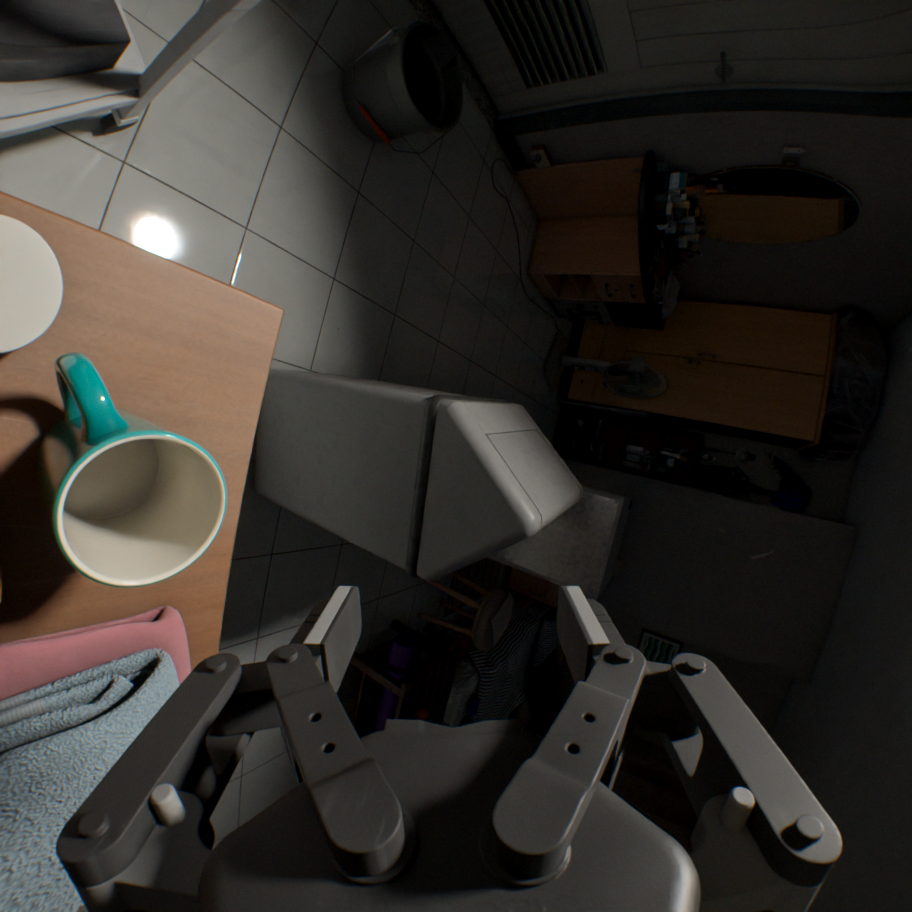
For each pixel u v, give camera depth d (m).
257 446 1.032
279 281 1.003
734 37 0.977
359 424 0.811
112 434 0.151
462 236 1.653
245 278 0.922
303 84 0.894
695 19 0.968
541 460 0.818
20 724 0.147
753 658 2.456
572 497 0.823
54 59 0.336
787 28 0.868
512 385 2.420
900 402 1.964
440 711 1.629
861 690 1.597
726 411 2.572
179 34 0.380
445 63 1.030
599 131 1.518
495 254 1.919
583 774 0.061
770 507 2.527
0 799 0.125
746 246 1.981
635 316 2.439
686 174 1.459
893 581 1.646
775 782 0.057
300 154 0.953
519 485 0.667
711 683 0.086
